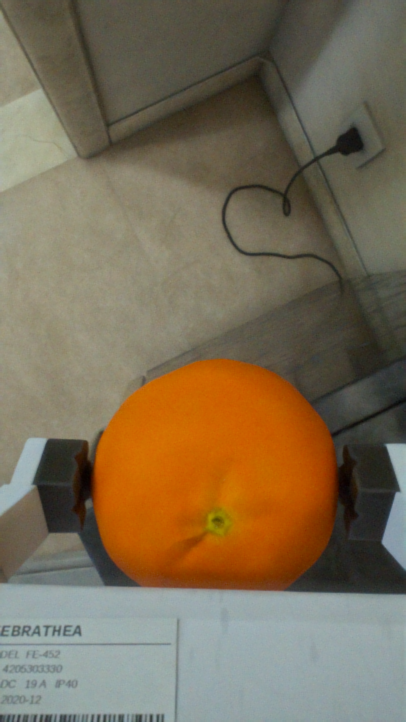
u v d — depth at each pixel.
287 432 0.133
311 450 0.135
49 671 0.091
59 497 0.136
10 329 1.228
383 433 0.422
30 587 0.104
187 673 0.090
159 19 0.800
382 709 0.086
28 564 1.133
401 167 0.845
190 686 0.089
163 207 1.223
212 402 0.134
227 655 0.092
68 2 0.642
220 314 1.249
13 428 1.247
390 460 0.138
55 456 0.141
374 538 0.140
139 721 0.085
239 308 1.251
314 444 0.137
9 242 1.212
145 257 1.230
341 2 0.795
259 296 1.251
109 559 0.419
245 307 1.251
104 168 1.210
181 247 1.233
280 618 0.097
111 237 1.223
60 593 0.102
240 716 0.085
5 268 1.217
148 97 1.070
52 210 1.212
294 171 1.231
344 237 1.169
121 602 0.100
